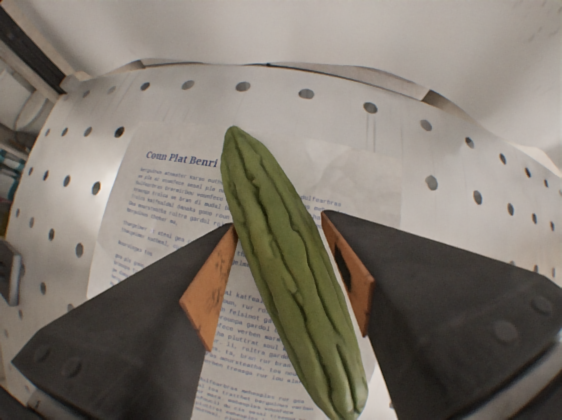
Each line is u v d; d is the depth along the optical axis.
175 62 0.373
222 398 0.098
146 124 0.143
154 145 0.138
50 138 0.149
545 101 0.078
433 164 0.133
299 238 0.085
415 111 0.144
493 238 0.118
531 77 0.073
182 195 0.128
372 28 0.116
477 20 0.072
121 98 0.153
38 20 0.077
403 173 0.131
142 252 0.120
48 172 0.142
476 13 0.068
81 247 0.127
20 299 0.106
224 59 0.151
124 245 0.121
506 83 0.095
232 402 0.097
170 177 0.132
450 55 0.111
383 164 0.132
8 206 0.942
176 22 0.118
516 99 0.098
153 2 0.099
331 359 0.073
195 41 0.135
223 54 0.145
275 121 0.141
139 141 0.140
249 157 0.099
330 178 0.130
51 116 0.158
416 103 0.146
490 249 0.117
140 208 0.127
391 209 0.125
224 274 0.075
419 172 0.131
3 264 0.101
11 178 0.633
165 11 0.107
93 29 0.111
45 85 0.198
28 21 0.093
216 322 0.059
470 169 0.132
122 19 0.114
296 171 0.131
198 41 0.135
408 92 0.334
